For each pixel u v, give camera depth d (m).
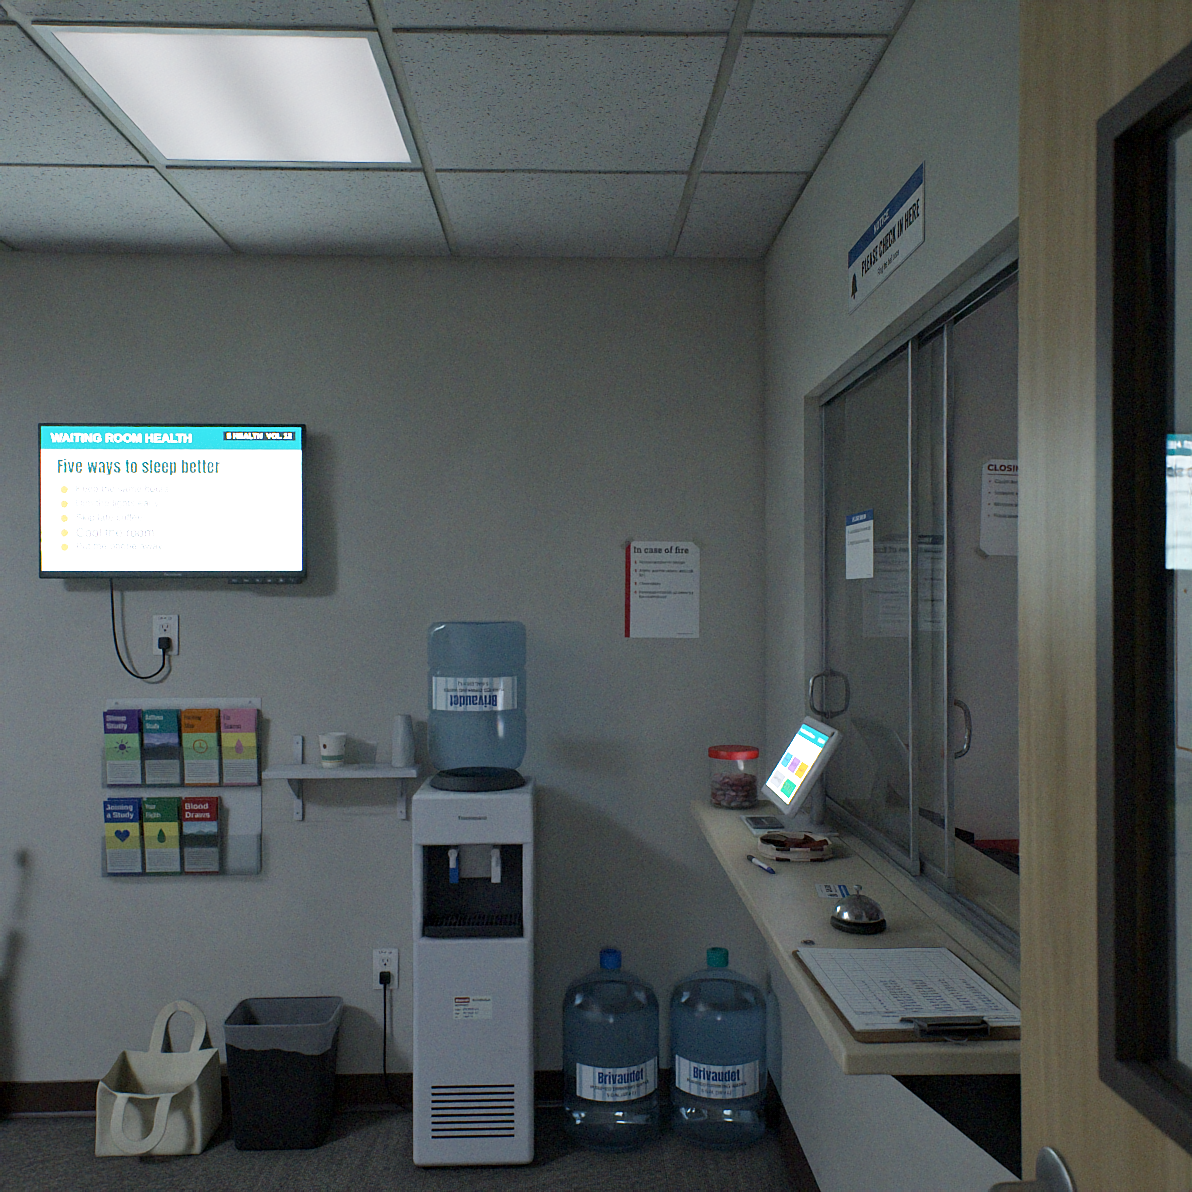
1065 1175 0.861
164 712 3.041
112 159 2.413
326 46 1.927
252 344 3.090
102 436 2.994
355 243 2.979
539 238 2.940
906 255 1.827
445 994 2.751
